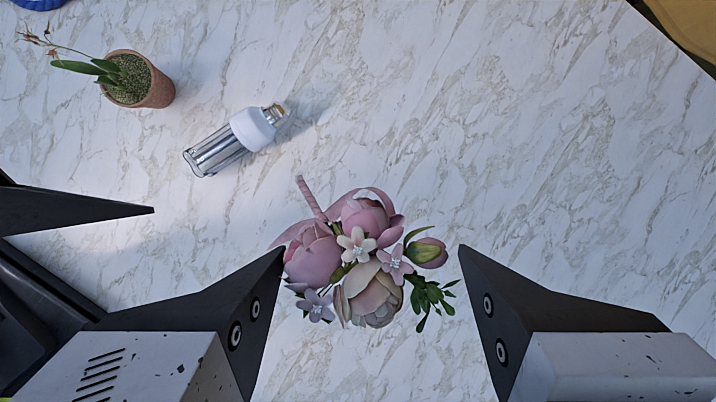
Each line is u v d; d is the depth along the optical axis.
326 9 0.354
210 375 0.073
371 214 0.121
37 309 0.343
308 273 0.117
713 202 0.376
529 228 0.380
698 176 0.373
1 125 0.368
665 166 0.372
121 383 0.065
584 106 0.364
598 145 0.369
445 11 0.354
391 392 0.403
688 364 0.065
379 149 0.370
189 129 0.368
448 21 0.355
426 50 0.358
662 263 0.384
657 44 0.357
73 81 0.362
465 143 0.369
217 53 0.359
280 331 0.394
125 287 0.389
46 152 0.371
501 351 0.090
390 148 0.370
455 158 0.371
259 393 0.403
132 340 0.074
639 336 0.072
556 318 0.080
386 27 0.356
